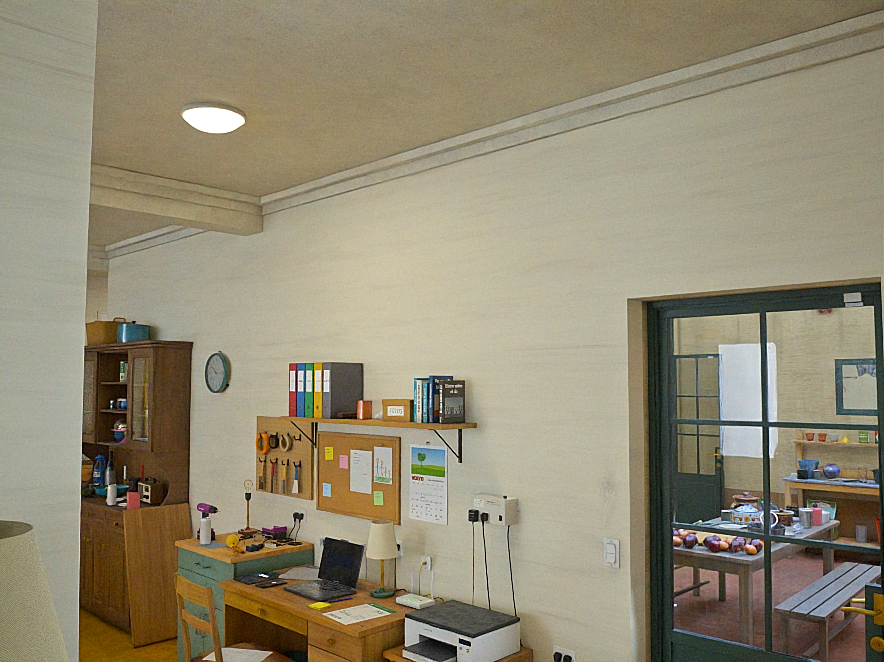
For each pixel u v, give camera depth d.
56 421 1.723
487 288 3.749
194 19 2.592
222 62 2.948
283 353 4.945
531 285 3.561
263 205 5.131
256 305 5.196
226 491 5.362
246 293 5.293
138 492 5.954
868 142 2.570
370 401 4.152
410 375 4.103
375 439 4.256
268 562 4.375
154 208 4.621
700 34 2.702
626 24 2.633
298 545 4.552
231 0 2.464
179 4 2.486
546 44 2.796
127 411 5.841
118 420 6.409
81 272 1.778
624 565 3.153
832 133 2.654
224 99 3.337
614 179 3.272
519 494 3.553
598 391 3.281
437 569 3.898
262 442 5.032
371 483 4.258
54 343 1.727
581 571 3.297
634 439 3.201
